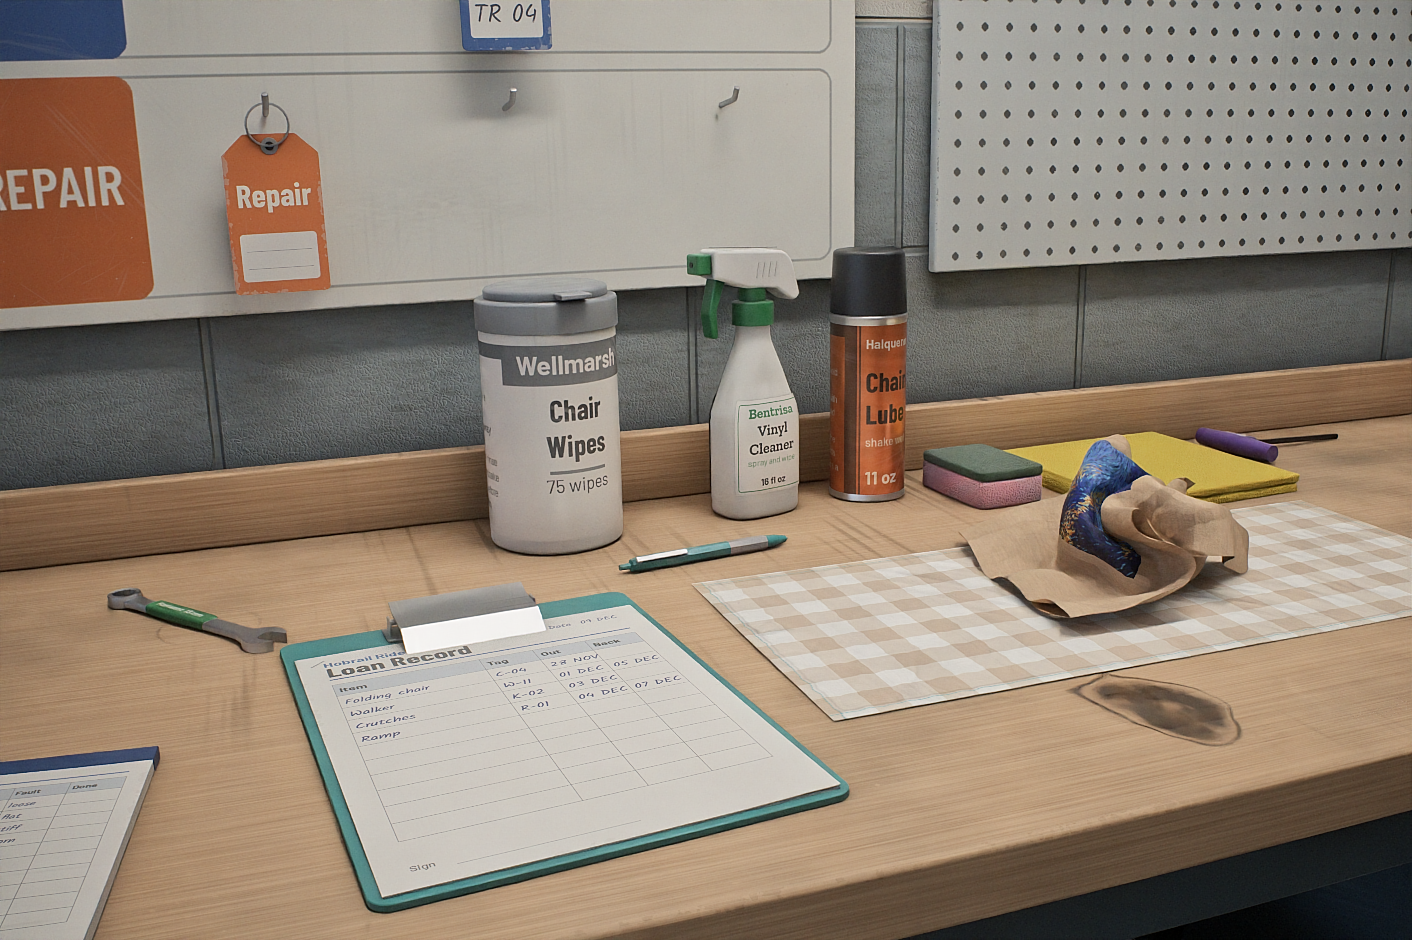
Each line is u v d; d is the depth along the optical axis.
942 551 0.969
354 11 0.973
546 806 0.601
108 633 0.841
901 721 0.692
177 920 0.523
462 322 1.069
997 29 1.149
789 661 0.772
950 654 0.777
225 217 0.977
